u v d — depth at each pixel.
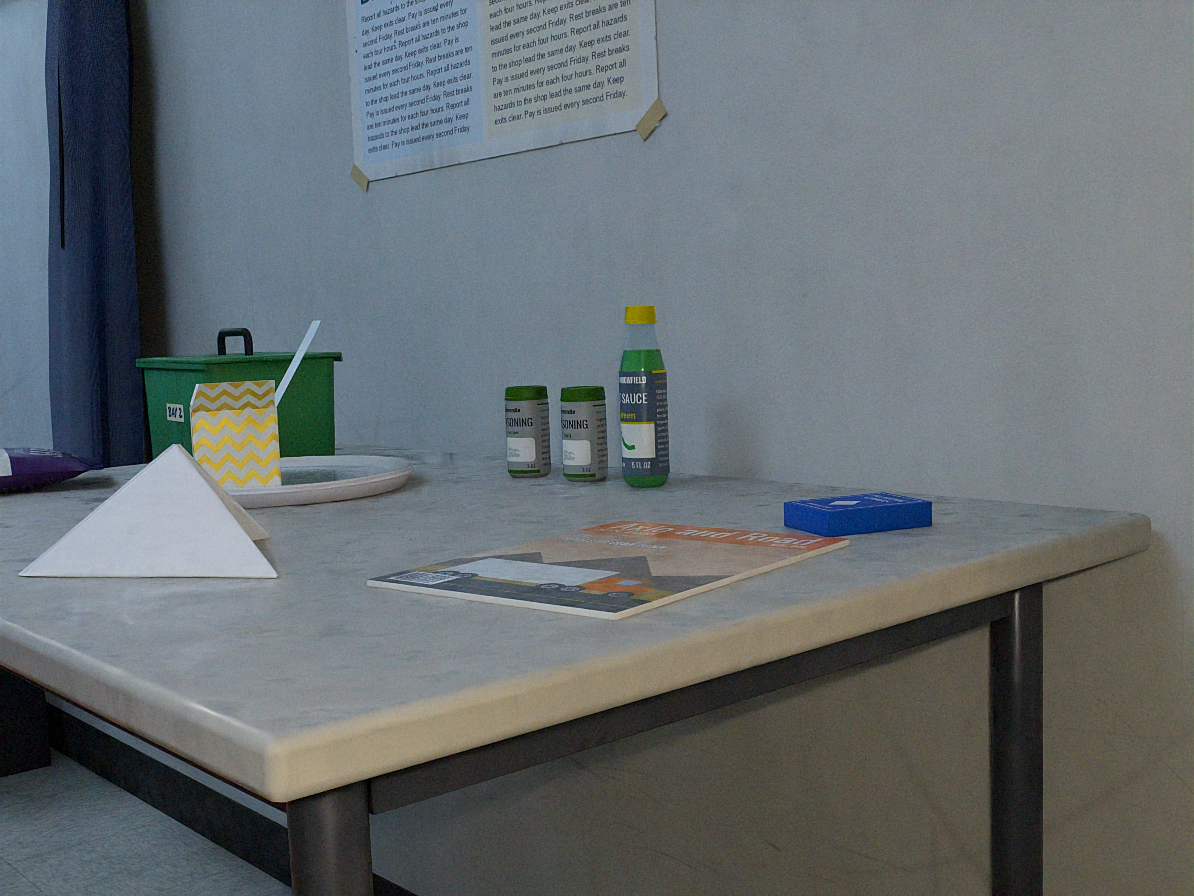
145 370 1.716
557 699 0.676
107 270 2.343
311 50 1.960
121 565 0.966
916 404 1.244
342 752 0.597
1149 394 1.077
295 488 1.300
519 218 1.643
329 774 0.593
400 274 1.842
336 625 0.789
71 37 2.341
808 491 1.273
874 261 1.264
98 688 0.713
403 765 0.620
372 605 0.841
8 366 3.030
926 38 1.199
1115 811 1.131
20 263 2.916
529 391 1.448
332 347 1.989
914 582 0.868
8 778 2.836
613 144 1.509
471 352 1.739
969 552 0.938
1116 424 1.101
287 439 1.601
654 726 0.819
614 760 1.604
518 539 1.066
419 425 1.840
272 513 1.262
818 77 1.292
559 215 1.588
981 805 1.230
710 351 1.429
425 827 1.922
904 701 1.284
